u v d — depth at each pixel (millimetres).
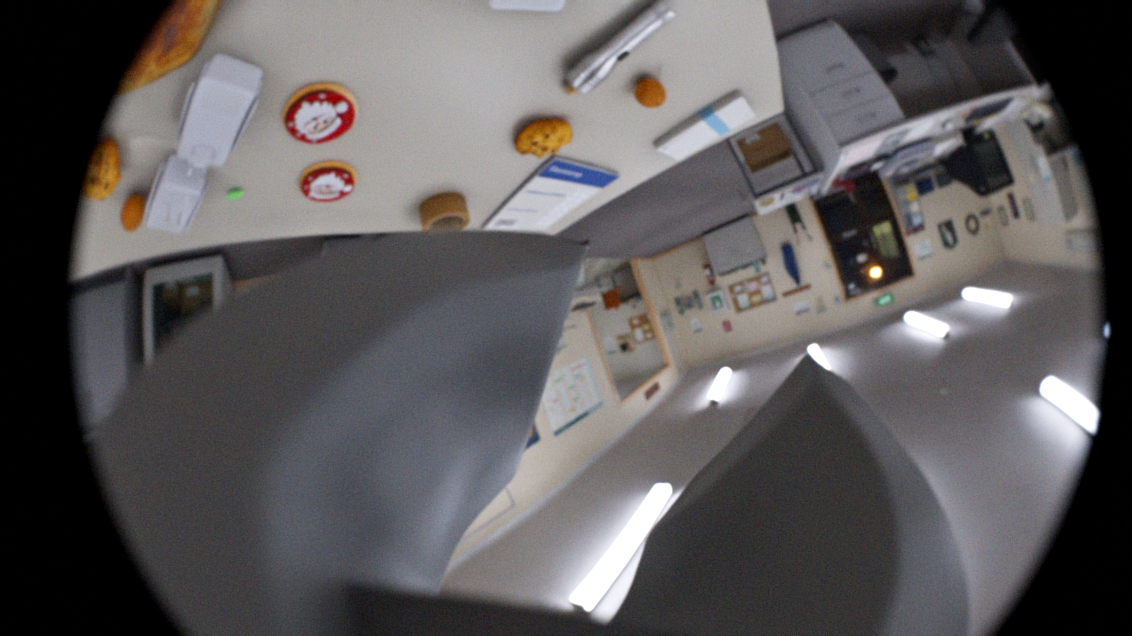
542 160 559
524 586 1579
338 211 428
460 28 222
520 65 309
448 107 336
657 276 6710
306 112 205
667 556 59
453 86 303
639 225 3918
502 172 552
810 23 837
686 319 6500
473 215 681
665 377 5630
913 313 3260
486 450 55
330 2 113
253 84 117
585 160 611
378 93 256
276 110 181
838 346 3875
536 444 3022
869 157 1086
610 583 1437
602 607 1262
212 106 90
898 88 945
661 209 3513
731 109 494
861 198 4006
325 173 316
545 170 579
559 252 53
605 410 4031
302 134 231
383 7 153
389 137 337
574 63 333
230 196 219
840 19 752
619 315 7469
